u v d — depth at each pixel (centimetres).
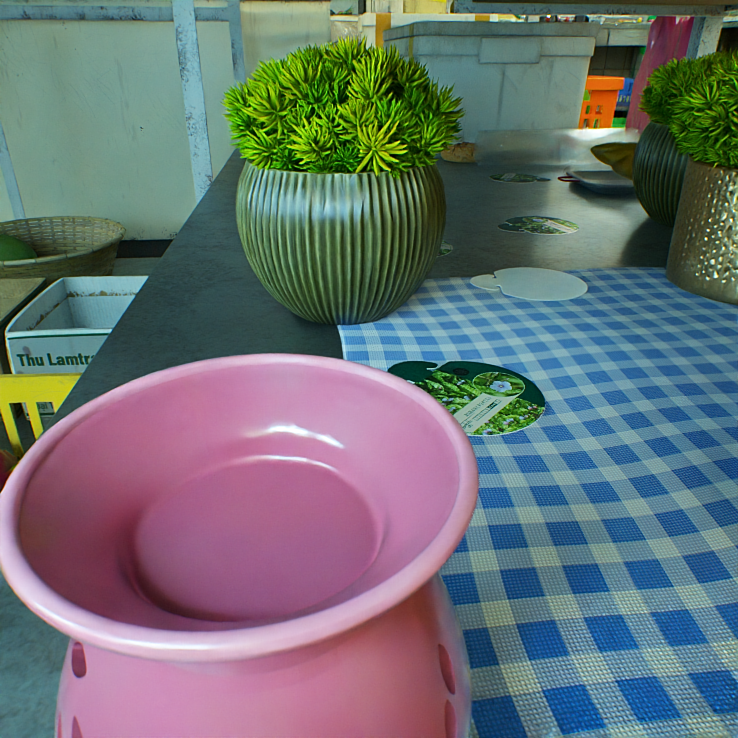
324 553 11.2
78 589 8.5
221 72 168.8
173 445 12.8
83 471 11.2
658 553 23.4
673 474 27.8
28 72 164.1
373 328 42.5
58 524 9.9
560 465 28.4
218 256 58.3
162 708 9.4
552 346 40.1
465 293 49.0
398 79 37.0
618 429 31.2
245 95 38.7
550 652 19.5
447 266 55.7
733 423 31.7
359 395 13.4
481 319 44.2
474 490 9.8
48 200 179.8
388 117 34.3
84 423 11.9
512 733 17.1
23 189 177.7
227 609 10.0
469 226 69.0
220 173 99.8
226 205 78.3
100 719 9.9
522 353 39.2
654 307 46.5
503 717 17.5
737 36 568.9
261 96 34.4
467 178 96.5
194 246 61.3
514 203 80.0
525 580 22.1
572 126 122.0
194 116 89.6
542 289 49.6
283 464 13.6
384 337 41.2
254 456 13.7
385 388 13.2
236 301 47.6
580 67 116.7
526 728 17.2
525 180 94.7
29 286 113.7
